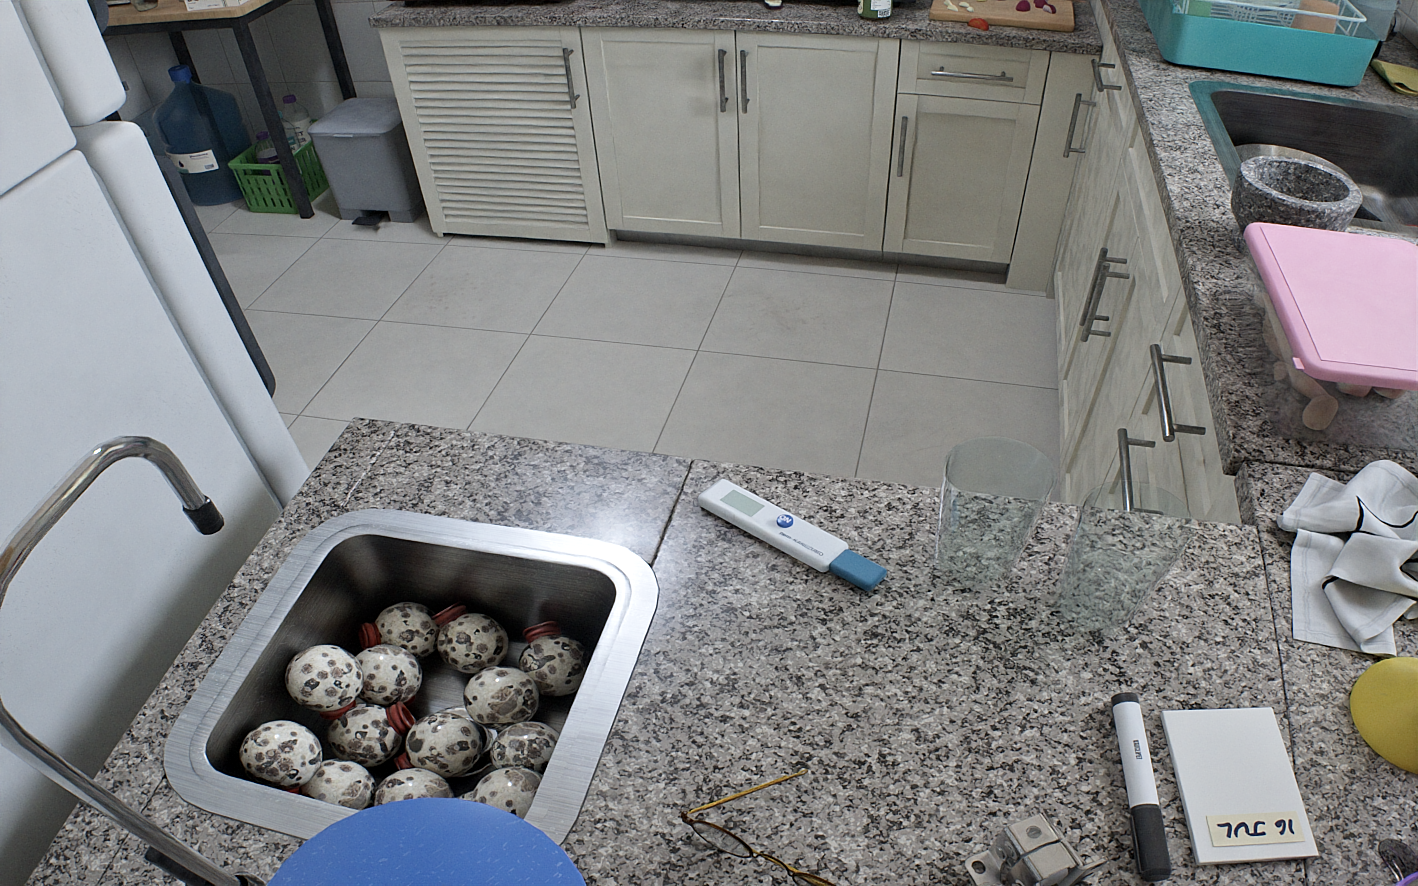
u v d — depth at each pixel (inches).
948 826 21.45
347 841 12.47
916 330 90.02
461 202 101.49
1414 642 24.39
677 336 90.40
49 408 23.72
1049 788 22.02
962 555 27.69
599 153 92.94
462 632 29.57
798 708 24.09
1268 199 36.44
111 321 25.43
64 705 25.32
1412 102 54.03
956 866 20.68
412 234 107.23
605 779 22.72
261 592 27.37
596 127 90.67
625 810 22.08
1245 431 31.22
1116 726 22.87
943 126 83.43
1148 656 24.72
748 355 87.86
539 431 80.99
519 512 29.56
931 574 27.21
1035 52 75.80
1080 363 71.11
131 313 26.14
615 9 81.65
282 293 99.19
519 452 31.60
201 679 25.03
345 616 29.78
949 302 93.36
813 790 22.33
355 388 86.31
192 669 25.29
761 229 96.15
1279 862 20.06
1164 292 47.27
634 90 87.05
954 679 24.53
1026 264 92.42
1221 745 22.31
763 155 89.78
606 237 100.96
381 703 28.39
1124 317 57.18
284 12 109.92
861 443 78.62
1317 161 54.54
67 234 23.25
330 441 80.95
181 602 30.14
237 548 32.79
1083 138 80.11
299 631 27.39
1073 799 21.76
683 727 23.78
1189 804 21.18
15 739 12.22
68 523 24.93
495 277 99.42
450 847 12.38
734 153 89.92
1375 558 25.30
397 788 25.27
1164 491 42.75
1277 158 38.88
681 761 23.05
